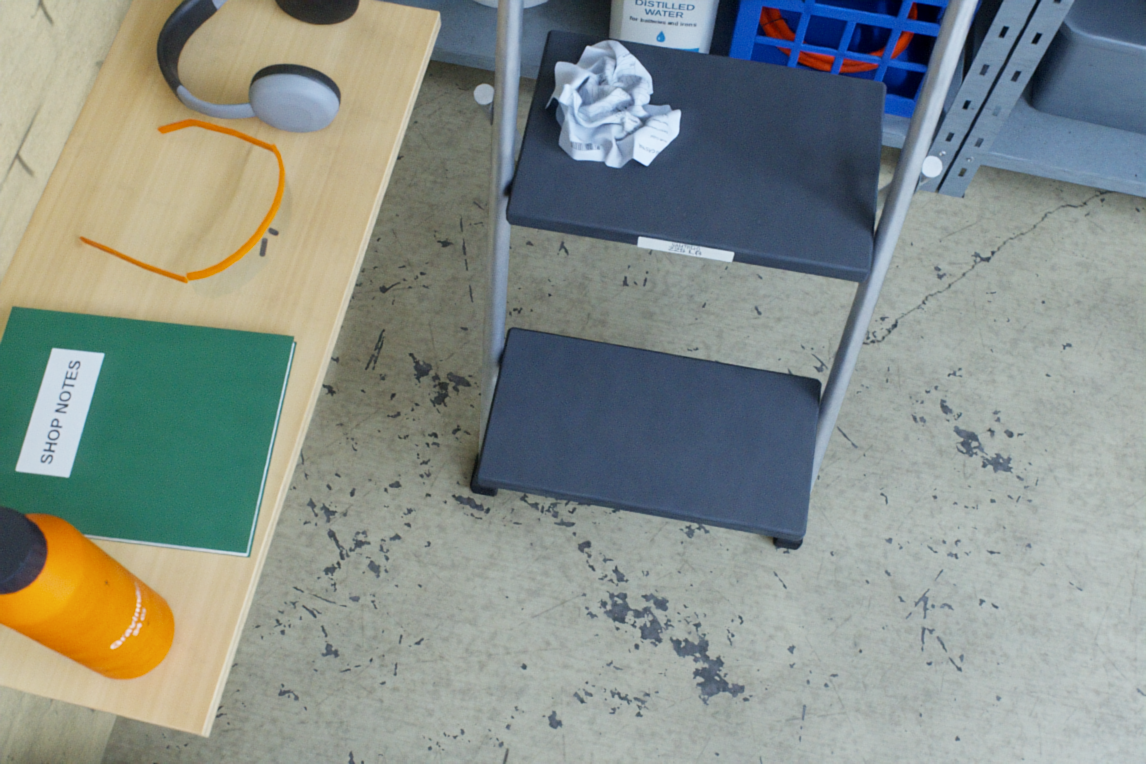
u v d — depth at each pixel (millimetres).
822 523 1611
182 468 961
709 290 1750
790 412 1421
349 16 1141
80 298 1034
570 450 1397
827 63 1740
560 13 1799
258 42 1148
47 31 1029
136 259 1051
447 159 1832
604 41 1315
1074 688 1528
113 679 905
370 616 1549
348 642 1535
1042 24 1462
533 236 1780
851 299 1749
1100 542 1608
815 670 1532
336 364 1691
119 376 993
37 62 1024
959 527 1613
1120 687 1530
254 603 1553
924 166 1214
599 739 1493
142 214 1069
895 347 1719
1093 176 1710
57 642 771
